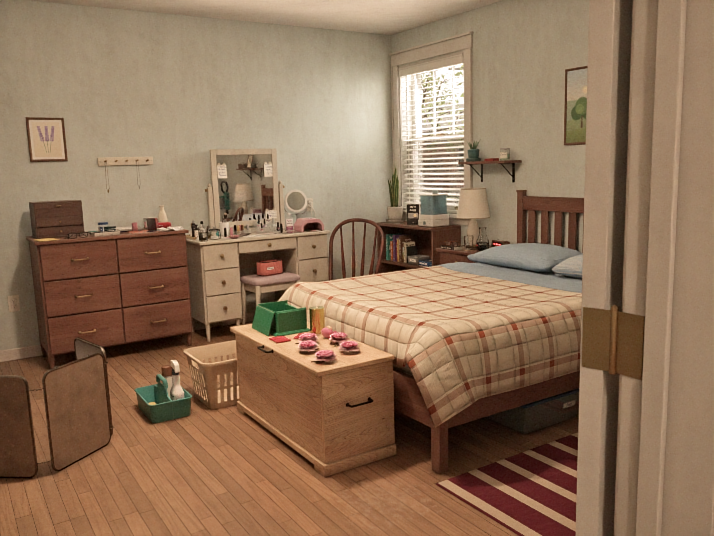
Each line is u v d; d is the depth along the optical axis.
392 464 2.825
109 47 4.700
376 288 3.724
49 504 2.570
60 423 2.847
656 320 0.862
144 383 4.005
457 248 4.970
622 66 0.911
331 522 2.380
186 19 4.967
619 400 0.945
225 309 4.899
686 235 0.826
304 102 5.579
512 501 2.480
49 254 4.212
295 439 2.955
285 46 5.425
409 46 5.761
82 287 4.344
